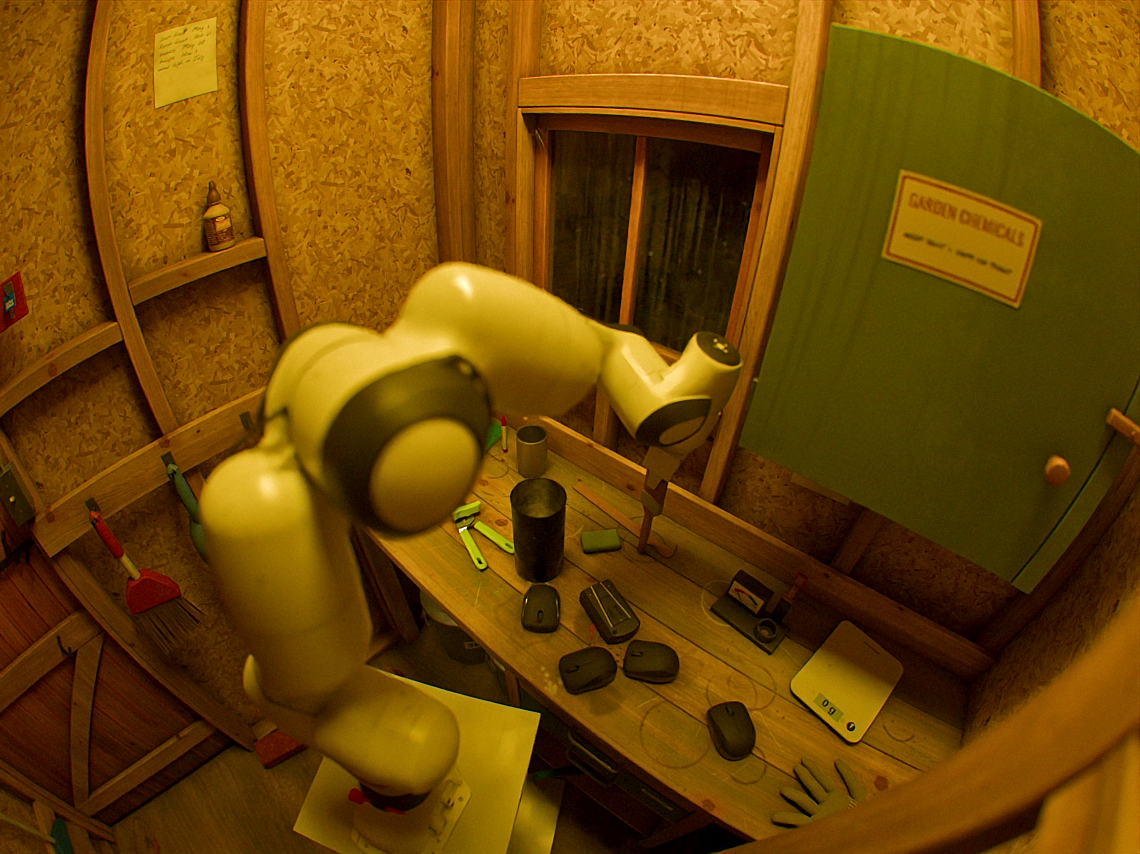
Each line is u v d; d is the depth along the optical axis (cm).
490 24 81.9
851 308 43.3
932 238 34.6
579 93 73.0
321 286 92.6
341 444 22.1
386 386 23.4
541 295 36.1
